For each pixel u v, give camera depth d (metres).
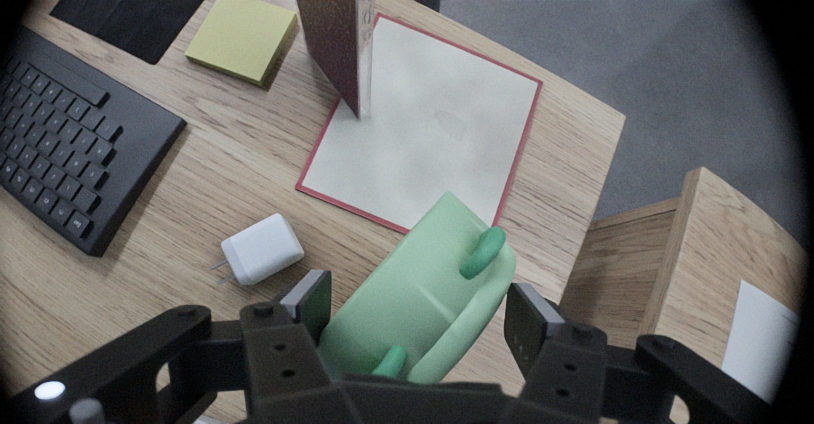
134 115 0.292
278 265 0.264
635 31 1.246
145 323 0.081
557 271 0.313
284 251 0.261
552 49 1.195
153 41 0.316
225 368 0.088
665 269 0.337
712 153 1.192
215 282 0.288
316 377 0.057
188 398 0.085
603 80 1.194
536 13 1.214
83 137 0.278
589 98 0.344
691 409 0.063
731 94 1.249
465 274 0.120
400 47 0.332
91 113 0.284
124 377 0.062
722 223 0.337
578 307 0.471
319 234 0.301
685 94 1.221
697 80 1.239
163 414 0.078
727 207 0.341
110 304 0.277
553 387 0.057
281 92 0.318
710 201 0.339
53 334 0.268
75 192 0.268
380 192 0.308
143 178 0.286
